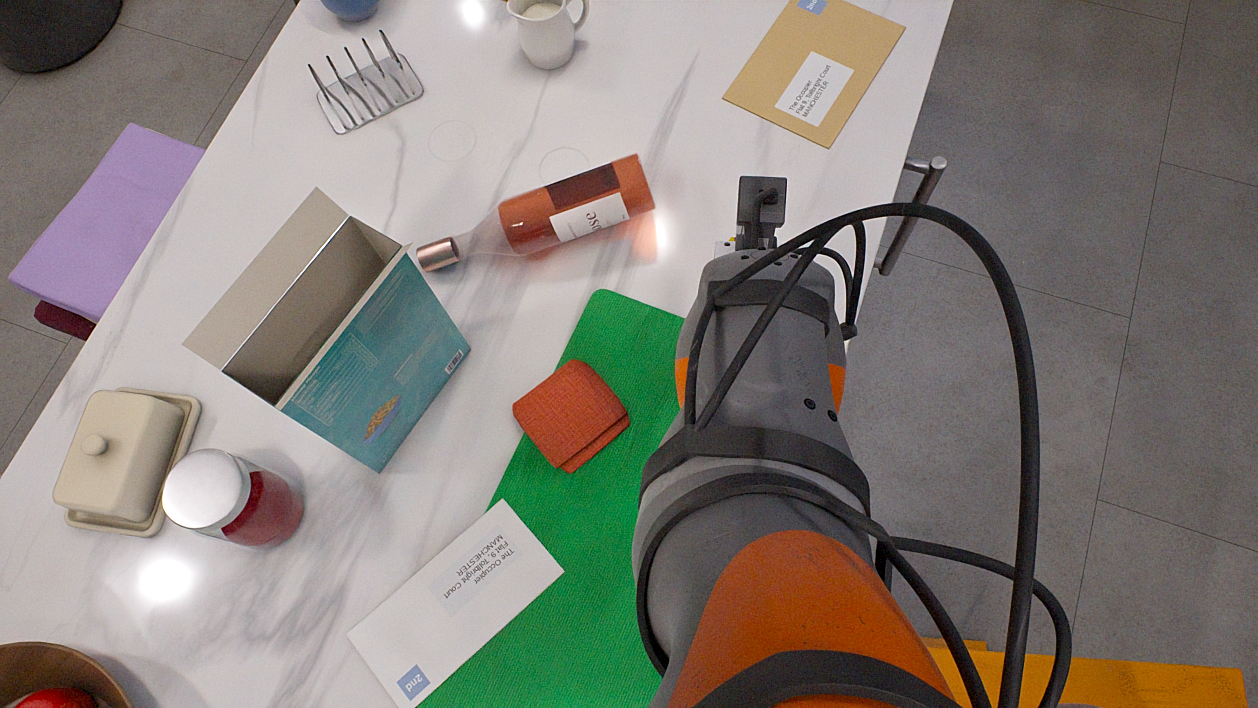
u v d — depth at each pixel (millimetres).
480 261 1066
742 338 536
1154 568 1760
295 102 1168
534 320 1034
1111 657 1704
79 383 1035
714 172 1095
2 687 884
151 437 951
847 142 1101
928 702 275
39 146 2282
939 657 860
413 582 924
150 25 2412
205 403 1017
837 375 614
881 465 1864
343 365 787
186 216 1112
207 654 914
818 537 383
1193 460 1834
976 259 2027
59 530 971
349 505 964
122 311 1067
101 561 956
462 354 1009
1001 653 858
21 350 2069
